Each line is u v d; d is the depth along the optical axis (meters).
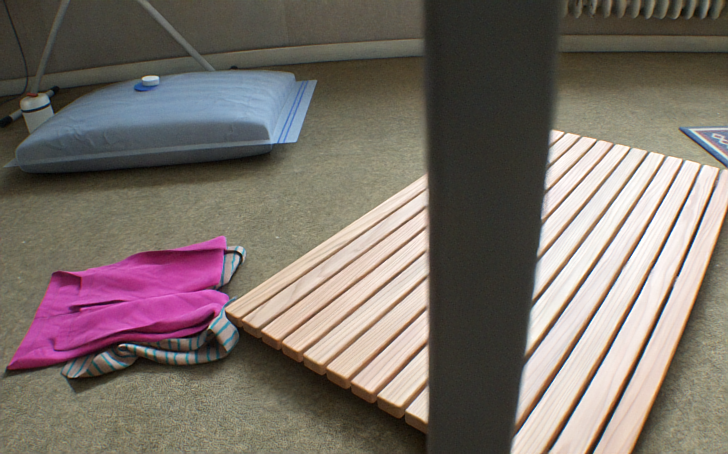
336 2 1.825
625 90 1.492
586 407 0.530
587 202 0.902
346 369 0.603
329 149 1.227
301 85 1.476
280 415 0.596
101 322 0.709
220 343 0.666
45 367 0.674
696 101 1.398
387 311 0.692
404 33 1.879
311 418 0.590
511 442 0.177
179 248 0.836
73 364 0.674
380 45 1.890
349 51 1.902
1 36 1.864
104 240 0.949
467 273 0.141
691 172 0.957
